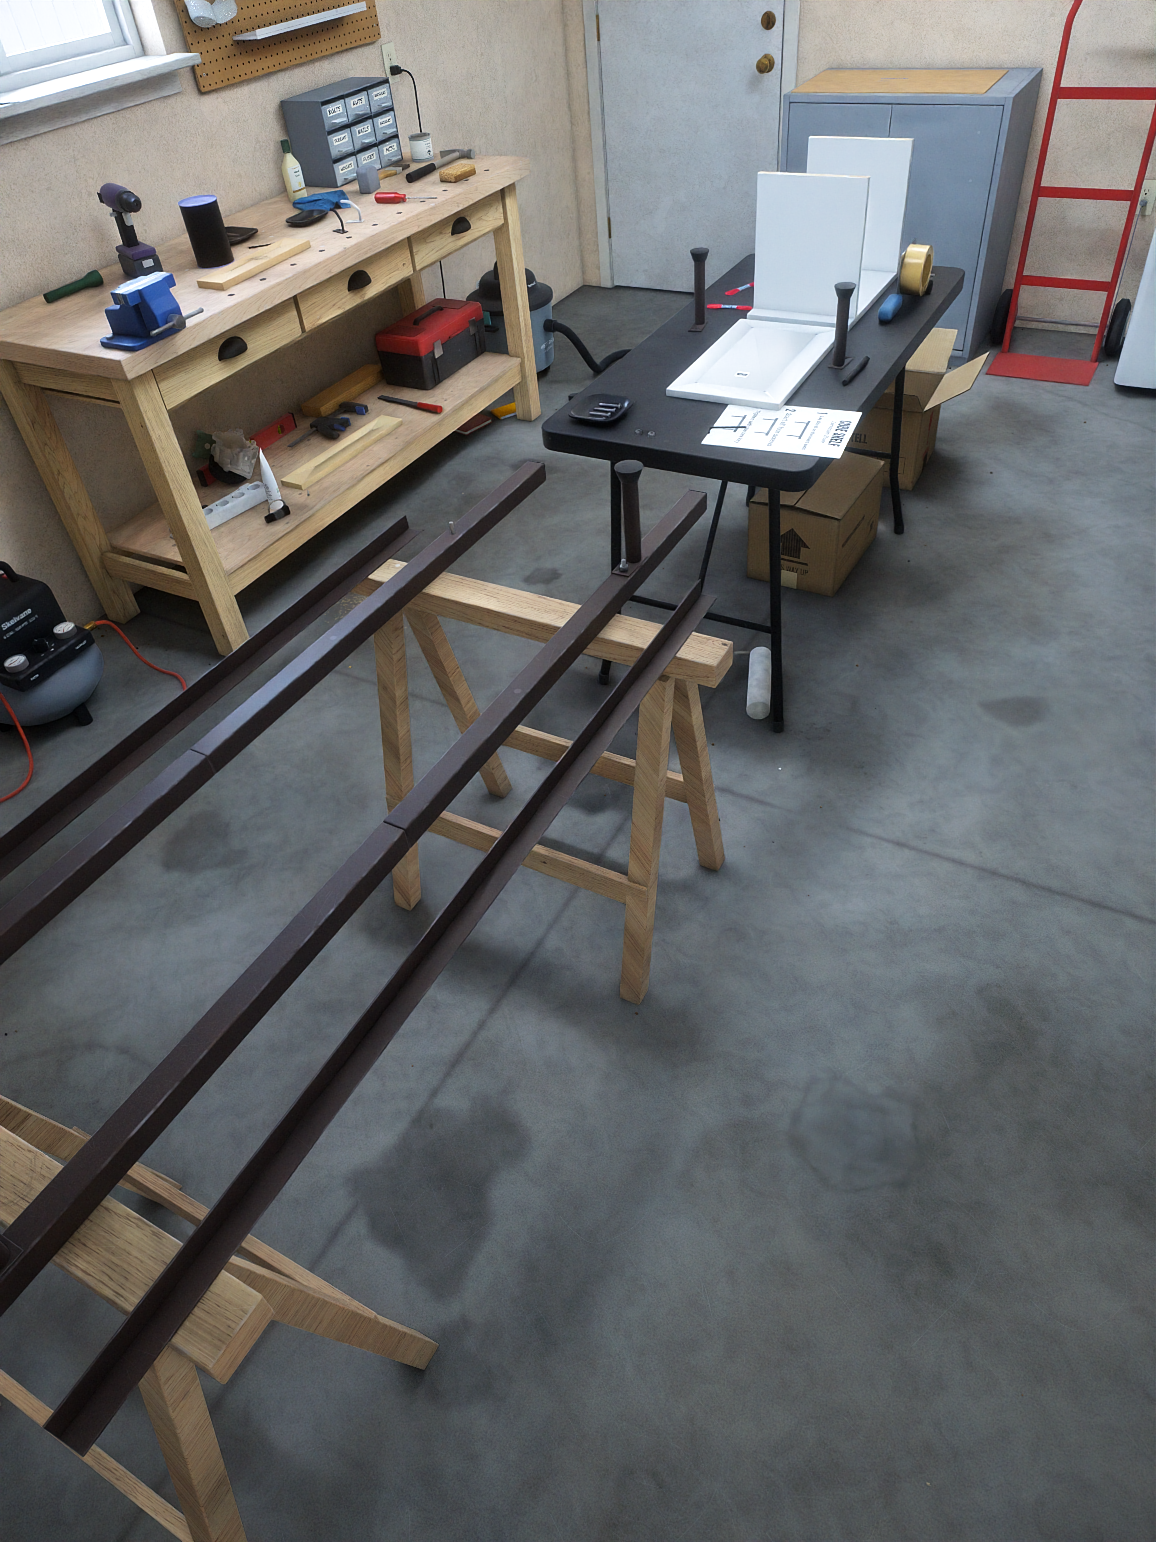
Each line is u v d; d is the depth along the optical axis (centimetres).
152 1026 204.3
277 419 345.0
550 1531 138.4
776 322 248.8
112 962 217.1
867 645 275.8
